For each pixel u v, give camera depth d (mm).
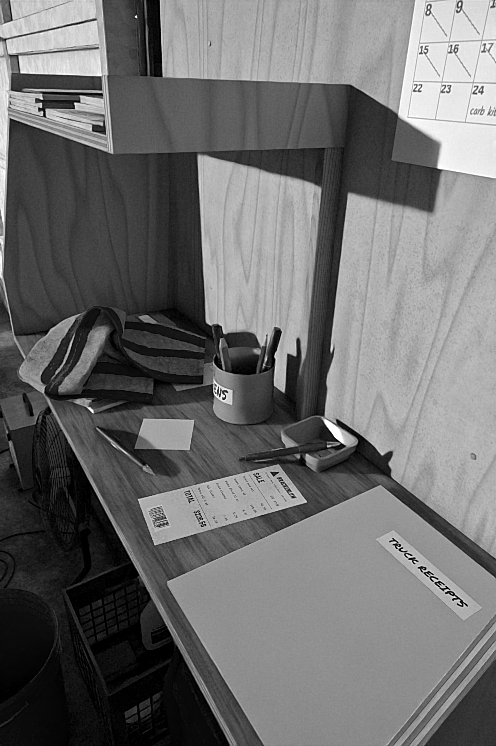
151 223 1104
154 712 1350
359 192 643
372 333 679
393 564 574
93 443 753
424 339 608
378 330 668
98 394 836
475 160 499
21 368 877
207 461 726
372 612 521
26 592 1291
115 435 772
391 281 631
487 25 462
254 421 806
